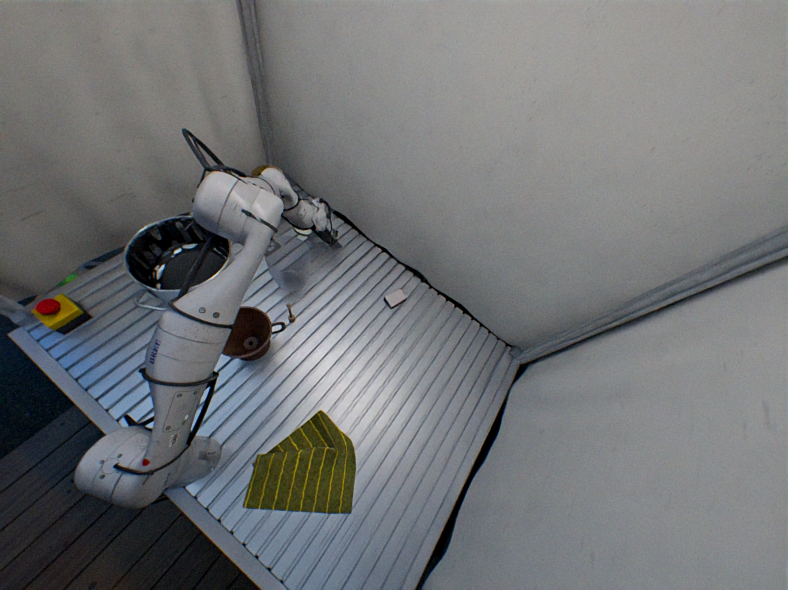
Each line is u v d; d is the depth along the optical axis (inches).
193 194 36.65
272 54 30.95
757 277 18.02
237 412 28.77
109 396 26.92
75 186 26.52
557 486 20.47
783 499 10.75
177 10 24.58
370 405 32.42
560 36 17.38
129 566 44.31
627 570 13.60
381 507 27.84
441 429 32.53
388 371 34.21
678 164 17.95
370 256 41.37
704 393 16.10
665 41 15.20
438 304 40.25
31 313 28.55
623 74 16.89
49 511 45.00
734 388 14.93
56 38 20.41
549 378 30.58
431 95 24.26
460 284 38.12
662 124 17.30
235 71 31.46
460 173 27.45
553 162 22.19
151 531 46.67
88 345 28.41
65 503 45.83
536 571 17.79
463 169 27.01
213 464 25.38
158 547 46.01
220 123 34.38
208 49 28.50
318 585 24.26
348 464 28.73
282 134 39.05
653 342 21.49
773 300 15.92
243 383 30.23
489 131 23.48
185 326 15.13
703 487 13.18
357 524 27.18
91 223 29.72
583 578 15.14
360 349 34.67
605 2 15.35
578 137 20.23
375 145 30.96
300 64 29.24
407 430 31.65
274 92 34.65
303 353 32.91
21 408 49.94
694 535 12.20
